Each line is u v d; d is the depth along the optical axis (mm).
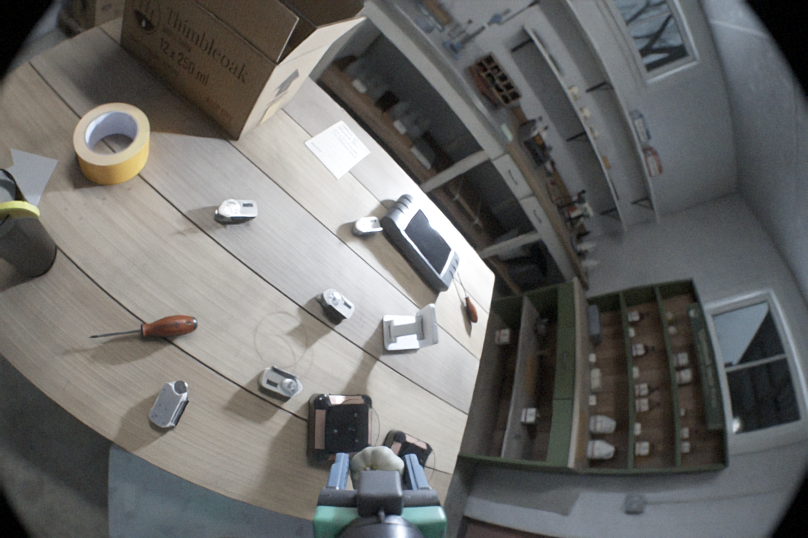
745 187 1240
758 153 896
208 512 357
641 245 2035
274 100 415
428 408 585
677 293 1544
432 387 608
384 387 521
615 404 1524
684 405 1158
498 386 2247
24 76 132
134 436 233
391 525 114
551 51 1424
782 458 498
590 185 2112
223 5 218
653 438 1201
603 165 1721
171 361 293
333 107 600
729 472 726
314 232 496
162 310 299
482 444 1931
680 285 1484
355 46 1803
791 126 477
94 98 238
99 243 249
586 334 1731
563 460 1214
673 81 1151
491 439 2024
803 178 523
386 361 540
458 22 1466
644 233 2065
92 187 244
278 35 251
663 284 1549
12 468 300
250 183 426
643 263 1938
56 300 197
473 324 775
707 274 1427
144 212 299
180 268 327
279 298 424
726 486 696
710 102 1091
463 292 776
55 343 188
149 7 208
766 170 870
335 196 547
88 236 238
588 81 1478
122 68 268
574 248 2005
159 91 321
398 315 590
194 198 356
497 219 2723
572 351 1583
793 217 709
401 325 526
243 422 338
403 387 552
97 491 529
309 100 553
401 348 565
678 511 828
